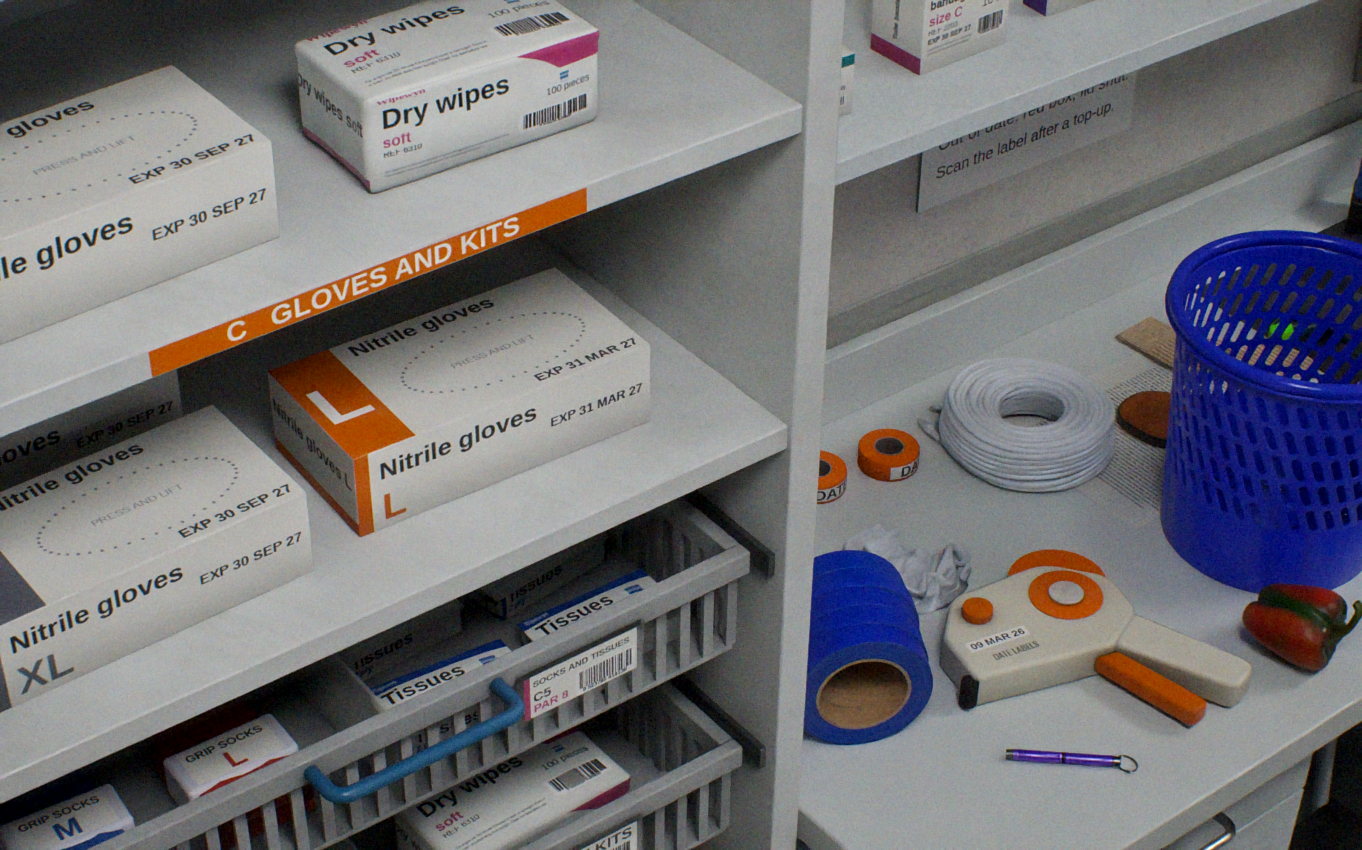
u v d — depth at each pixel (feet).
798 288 5.516
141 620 5.058
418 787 5.742
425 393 5.466
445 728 5.822
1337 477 7.866
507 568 5.405
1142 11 6.899
